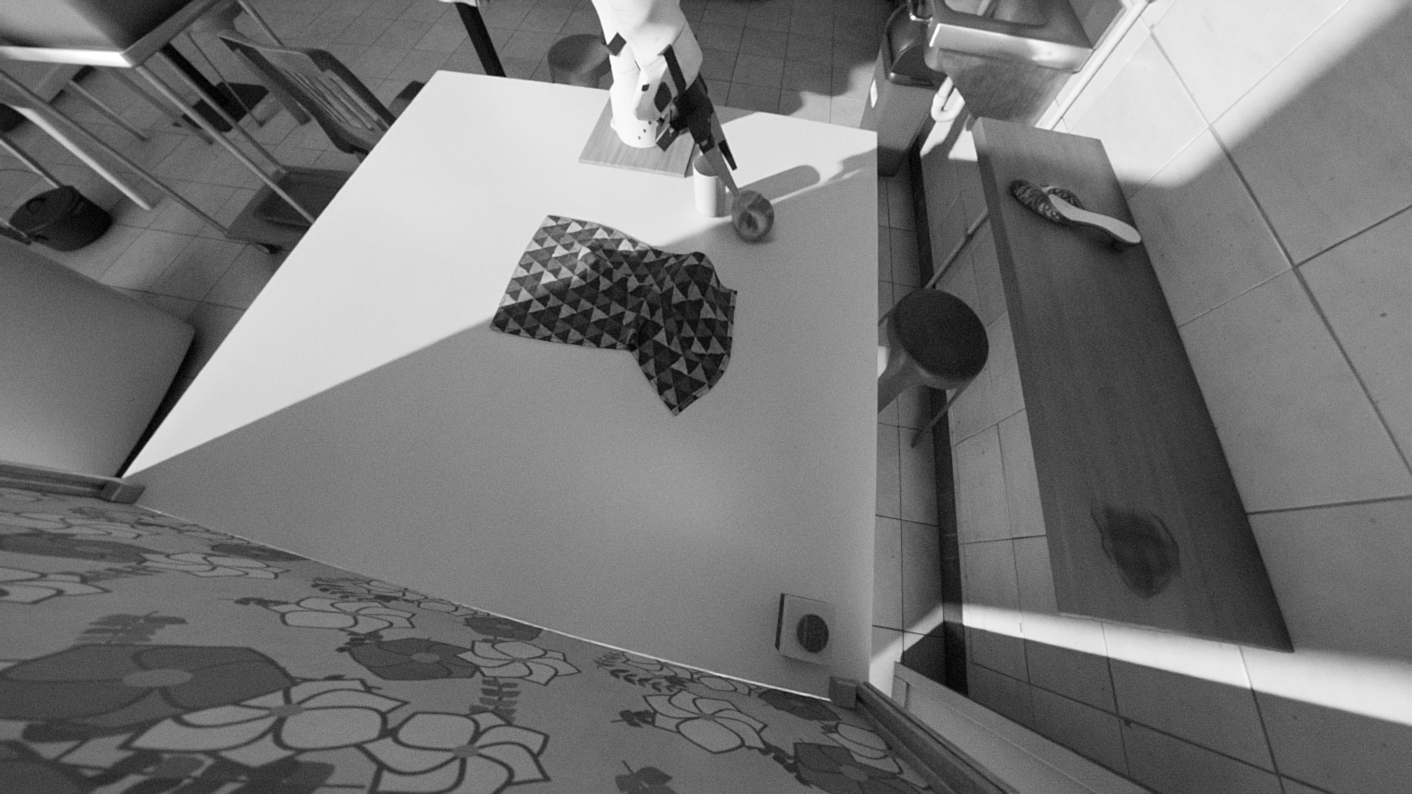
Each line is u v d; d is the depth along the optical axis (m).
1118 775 0.463
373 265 0.735
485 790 0.180
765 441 0.614
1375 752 0.361
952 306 1.044
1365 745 0.368
